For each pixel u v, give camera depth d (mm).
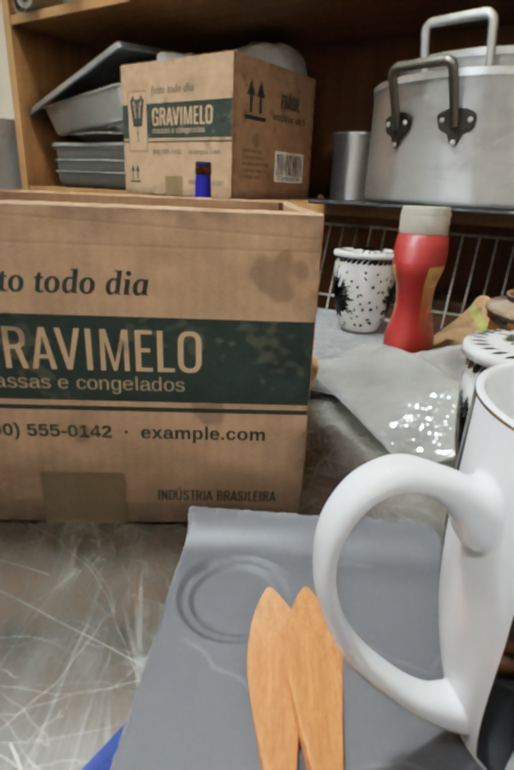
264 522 282
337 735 175
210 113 907
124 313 268
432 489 129
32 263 258
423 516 334
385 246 1351
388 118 829
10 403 284
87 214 250
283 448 300
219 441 297
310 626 216
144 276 262
